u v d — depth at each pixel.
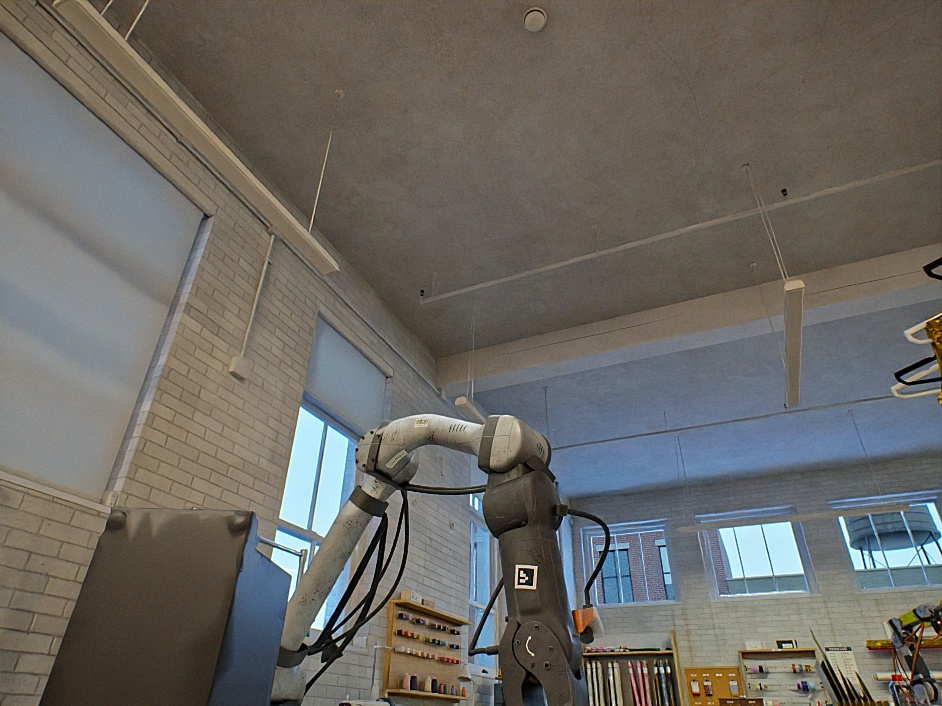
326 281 4.580
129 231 3.102
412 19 3.271
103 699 0.363
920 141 3.887
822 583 8.001
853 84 3.555
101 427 2.735
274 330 3.932
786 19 3.238
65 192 2.816
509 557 0.621
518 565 0.610
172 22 3.306
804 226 4.552
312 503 4.244
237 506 3.321
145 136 3.272
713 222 4.133
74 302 2.742
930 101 3.641
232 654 0.392
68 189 2.833
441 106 3.725
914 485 8.121
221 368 3.429
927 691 2.523
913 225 4.525
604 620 8.895
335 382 4.535
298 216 4.463
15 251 2.546
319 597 0.812
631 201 4.366
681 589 8.672
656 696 7.920
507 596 0.611
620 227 4.593
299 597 0.809
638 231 4.627
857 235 4.625
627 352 5.477
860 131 3.830
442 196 4.355
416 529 5.104
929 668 7.138
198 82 3.613
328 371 4.480
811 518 6.699
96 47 2.106
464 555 5.865
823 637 7.707
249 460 3.479
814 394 6.790
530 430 0.700
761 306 5.032
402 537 4.866
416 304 5.470
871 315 5.500
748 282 5.127
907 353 6.034
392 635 4.360
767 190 4.257
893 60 3.424
